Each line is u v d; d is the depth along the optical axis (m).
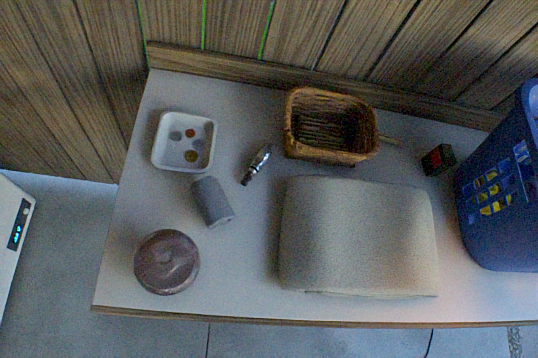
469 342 1.548
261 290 0.578
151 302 0.531
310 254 0.571
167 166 0.610
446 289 0.657
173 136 0.652
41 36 0.648
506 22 0.564
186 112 0.688
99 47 0.679
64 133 1.024
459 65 0.677
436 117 0.826
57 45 0.672
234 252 0.595
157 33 0.642
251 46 0.667
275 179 0.671
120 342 1.235
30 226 1.323
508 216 0.572
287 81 0.734
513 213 0.560
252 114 0.722
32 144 1.104
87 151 1.136
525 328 1.652
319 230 0.587
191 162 0.641
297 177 0.636
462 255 0.699
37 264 1.273
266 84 0.747
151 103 0.678
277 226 0.632
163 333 1.284
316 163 0.708
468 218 0.694
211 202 0.566
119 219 0.572
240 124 0.705
